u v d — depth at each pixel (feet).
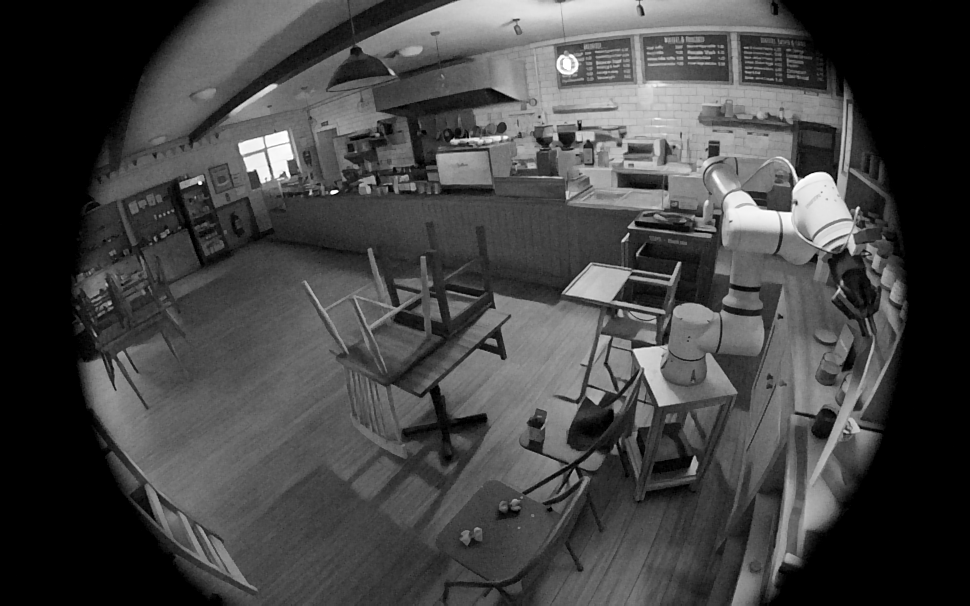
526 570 2.589
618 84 14.418
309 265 17.820
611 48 13.771
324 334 11.459
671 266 8.289
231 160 22.509
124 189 16.646
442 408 7.057
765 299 9.856
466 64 14.792
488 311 6.575
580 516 5.294
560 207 10.862
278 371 9.861
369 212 16.353
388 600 4.305
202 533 3.680
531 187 11.122
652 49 12.846
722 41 11.071
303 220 20.500
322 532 5.378
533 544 3.690
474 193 12.907
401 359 5.415
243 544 5.038
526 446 5.009
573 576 4.417
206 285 17.903
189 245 20.277
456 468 6.489
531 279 12.785
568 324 10.273
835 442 1.511
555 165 11.816
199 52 6.434
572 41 14.502
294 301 14.111
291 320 12.644
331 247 19.829
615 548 4.690
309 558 4.910
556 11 10.069
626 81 14.179
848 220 1.693
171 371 10.364
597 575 4.363
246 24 5.997
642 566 4.337
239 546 4.991
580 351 9.130
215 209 20.803
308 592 4.354
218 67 8.282
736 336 3.936
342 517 5.660
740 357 7.890
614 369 8.343
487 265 6.479
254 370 10.016
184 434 7.612
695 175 12.737
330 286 14.952
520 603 4.160
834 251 1.768
